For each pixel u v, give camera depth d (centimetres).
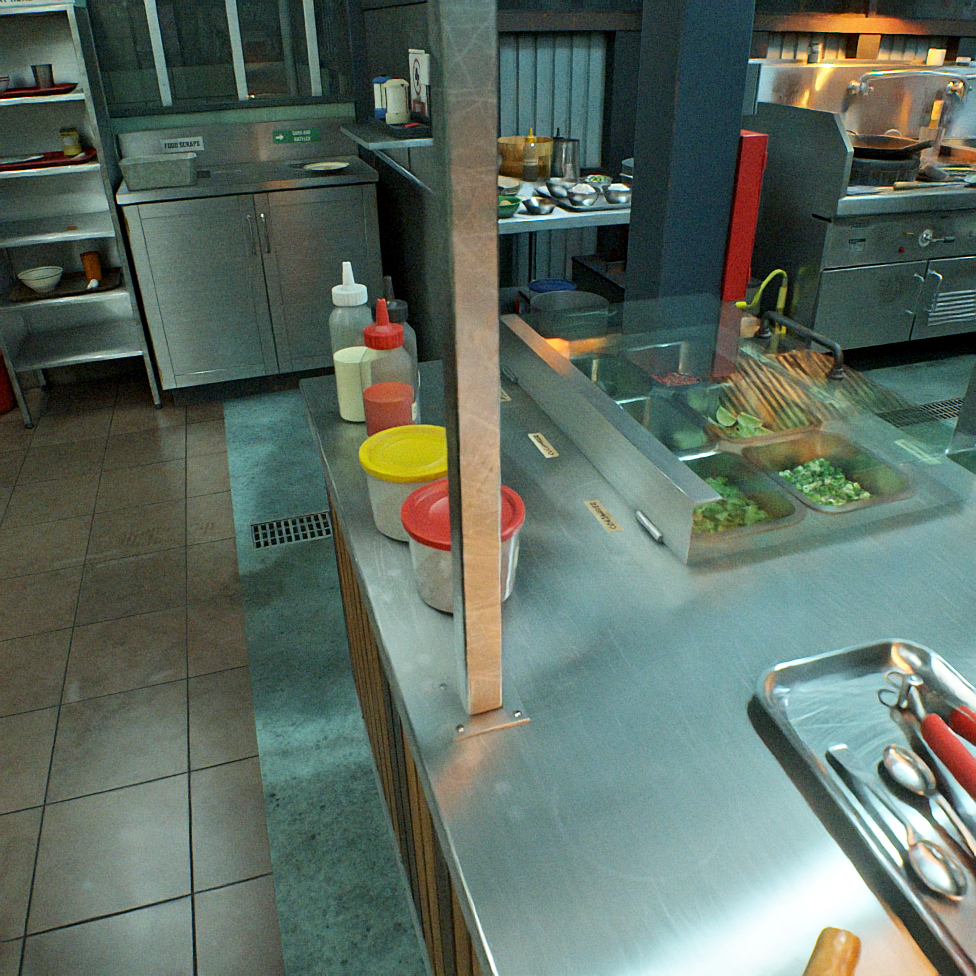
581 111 376.8
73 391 347.1
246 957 133.6
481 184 42.6
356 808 160.3
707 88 130.7
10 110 295.9
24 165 274.3
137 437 306.6
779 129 316.8
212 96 526.7
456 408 49.0
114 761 170.8
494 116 41.1
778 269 334.3
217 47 513.2
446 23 38.2
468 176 42.2
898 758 57.8
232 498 265.9
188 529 250.1
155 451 296.2
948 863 50.0
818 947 44.3
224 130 324.1
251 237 297.5
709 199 140.9
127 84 507.1
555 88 367.7
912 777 56.4
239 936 136.9
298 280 315.4
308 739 176.1
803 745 59.4
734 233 145.3
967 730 57.7
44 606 217.4
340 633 206.7
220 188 288.8
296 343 327.8
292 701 186.1
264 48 522.2
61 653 200.8
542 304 318.9
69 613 214.7
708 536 83.6
